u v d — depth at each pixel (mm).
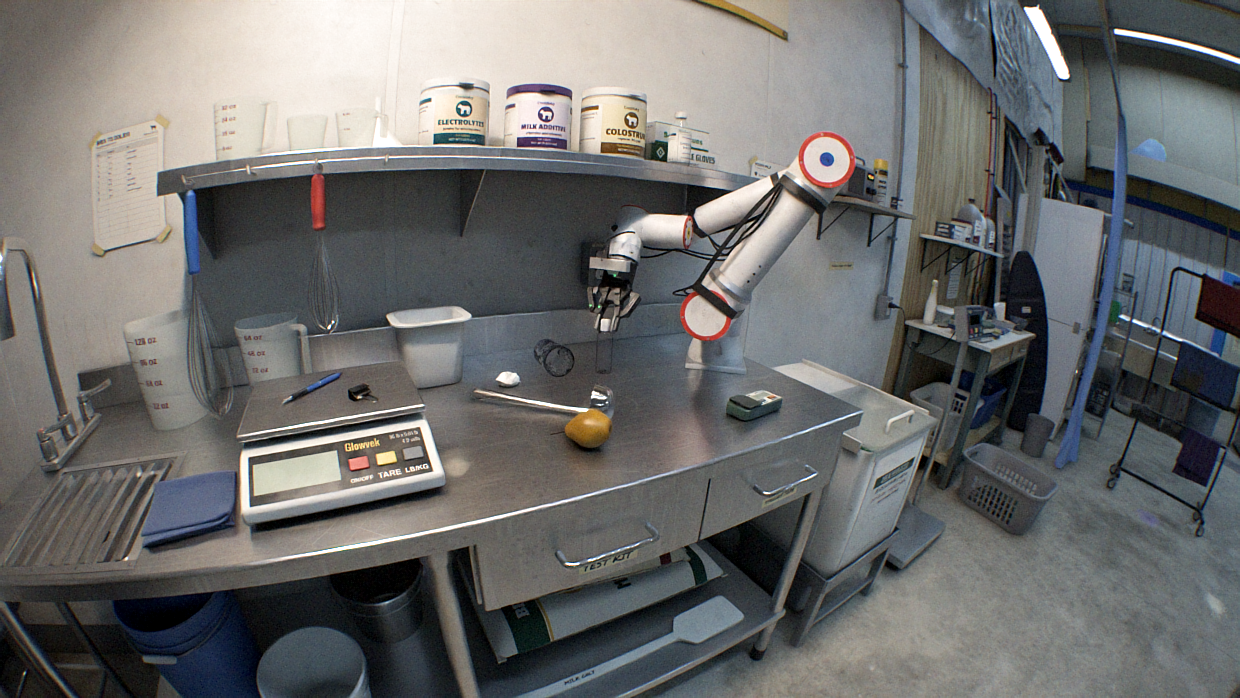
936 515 2000
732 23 1237
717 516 839
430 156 764
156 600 700
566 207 1216
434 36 890
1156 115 2344
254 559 444
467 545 584
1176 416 2841
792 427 884
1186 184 2195
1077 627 1121
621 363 1200
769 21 1283
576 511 655
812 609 1271
